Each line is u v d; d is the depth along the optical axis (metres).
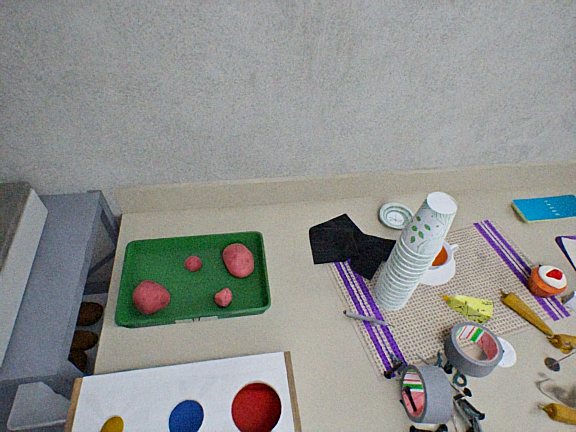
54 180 0.922
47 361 0.692
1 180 0.901
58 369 0.682
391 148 0.996
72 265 0.821
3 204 0.762
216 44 0.721
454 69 0.838
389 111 0.901
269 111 0.853
